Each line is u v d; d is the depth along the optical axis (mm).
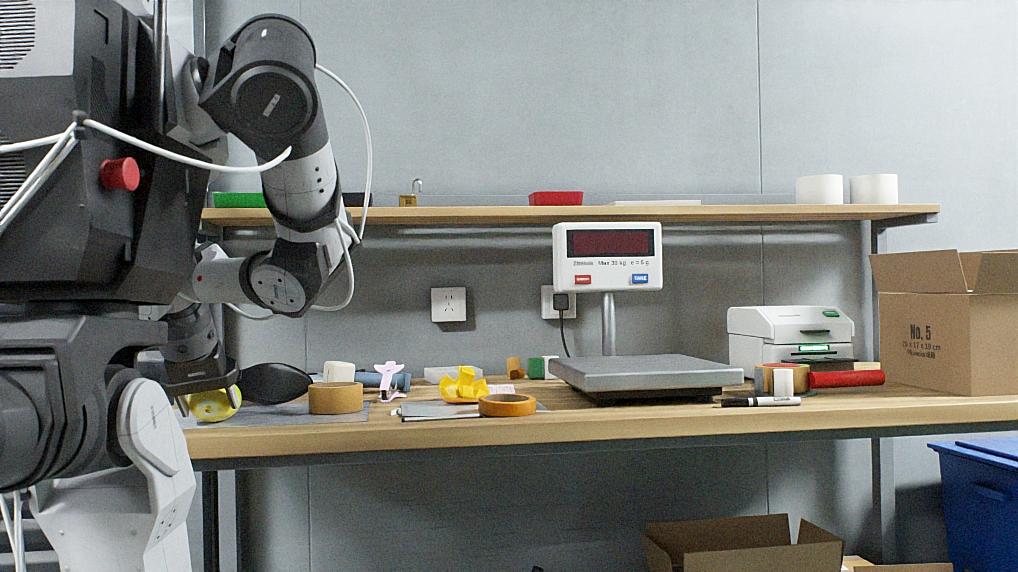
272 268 1069
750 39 2243
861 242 2286
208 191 2041
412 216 1842
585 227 1855
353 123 2092
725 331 2229
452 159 2127
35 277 818
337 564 2081
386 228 2102
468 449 1414
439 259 2121
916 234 2309
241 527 2048
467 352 2130
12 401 761
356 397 1511
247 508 2051
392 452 1396
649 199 2157
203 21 2038
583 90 2177
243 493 2049
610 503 2181
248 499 2051
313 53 1001
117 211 852
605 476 2180
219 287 1179
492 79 2143
